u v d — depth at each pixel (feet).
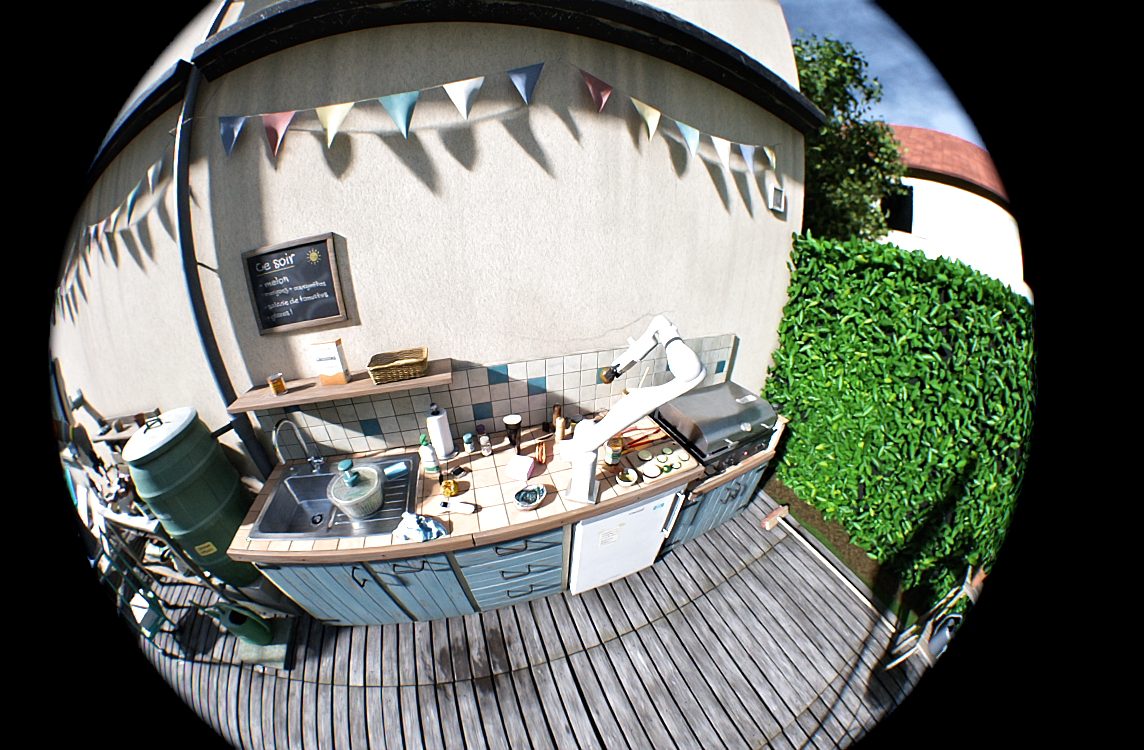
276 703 1.607
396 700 2.531
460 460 4.292
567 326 4.696
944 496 2.130
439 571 3.314
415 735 2.028
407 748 1.775
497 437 4.844
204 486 2.434
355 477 3.113
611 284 4.628
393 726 2.085
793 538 4.881
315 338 3.563
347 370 3.561
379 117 2.706
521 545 3.511
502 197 3.634
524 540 3.465
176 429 2.195
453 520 3.236
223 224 2.457
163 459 1.884
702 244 4.832
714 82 3.540
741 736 1.597
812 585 3.683
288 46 1.670
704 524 5.162
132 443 1.620
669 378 5.726
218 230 2.453
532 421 5.117
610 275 4.560
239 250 2.701
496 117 3.144
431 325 4.049
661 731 2.099
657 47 2.955
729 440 4.175
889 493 3.547
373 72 2.383
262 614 3.153
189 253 2.184
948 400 2.353
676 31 2.514
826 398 5.293
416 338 4.053
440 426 4.119
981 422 1.528
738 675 2.636
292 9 1.090
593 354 4.942
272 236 2.832
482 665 3.345
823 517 5.141
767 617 3.449
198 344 2.851
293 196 2.742
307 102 2.256
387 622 3.639
